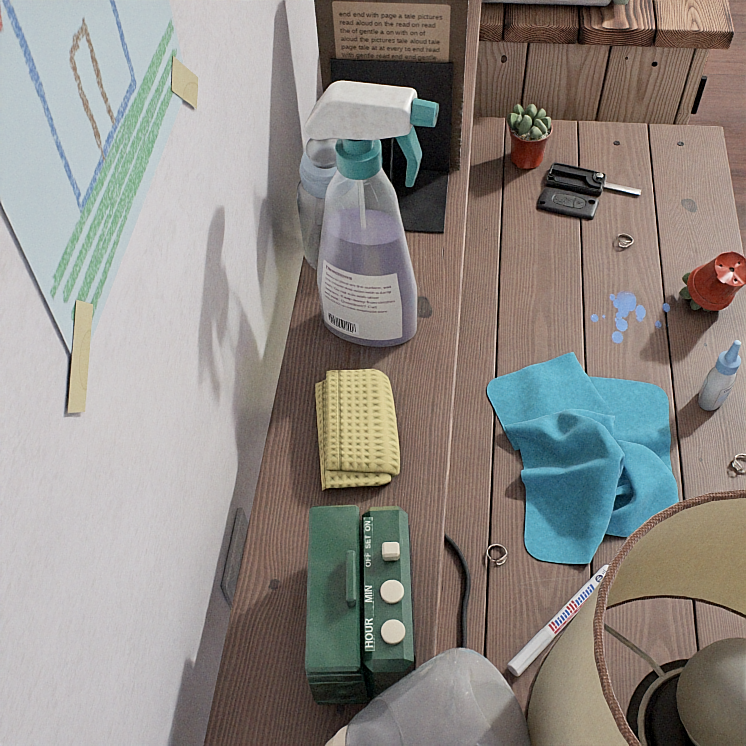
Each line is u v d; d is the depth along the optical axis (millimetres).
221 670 636
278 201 839
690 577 573
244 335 742
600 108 1343
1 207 343
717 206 1140
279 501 710
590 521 881
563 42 1250
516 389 991
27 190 359
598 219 1134
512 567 875
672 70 1279
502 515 907
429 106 599
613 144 1212
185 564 617
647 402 975
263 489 716
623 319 1043
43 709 409
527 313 1053
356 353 789
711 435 951
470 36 1043
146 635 545
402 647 563
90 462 443
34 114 360
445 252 854
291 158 886
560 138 1223
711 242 1106
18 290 360
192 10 553
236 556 741
